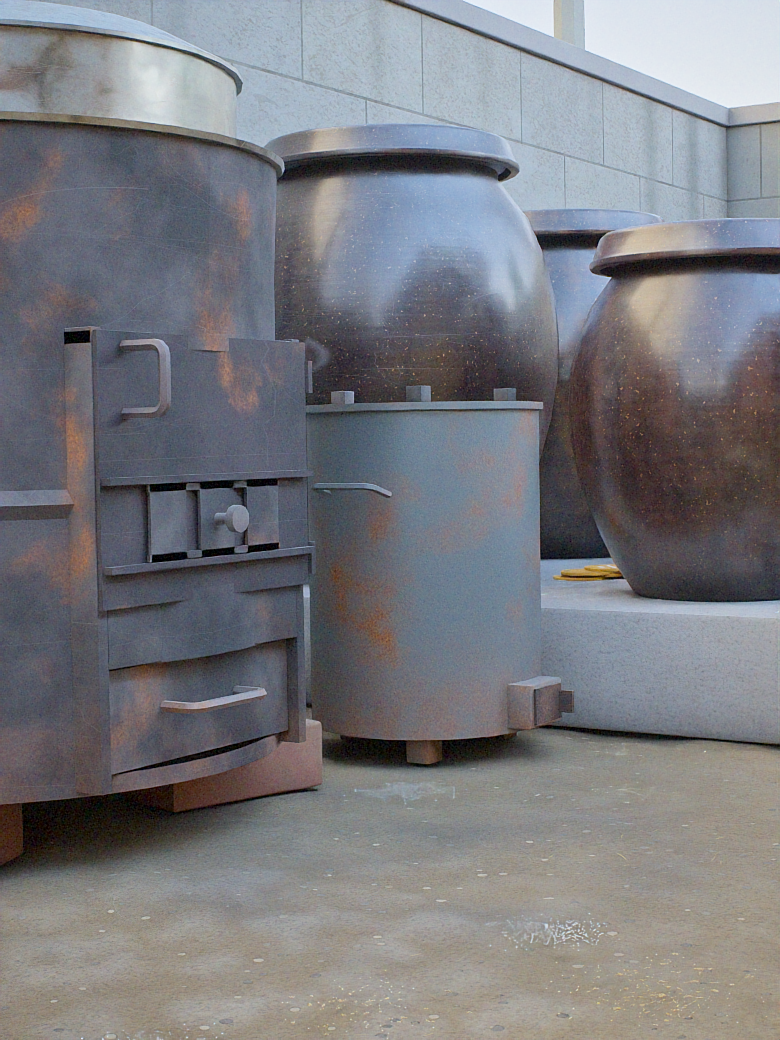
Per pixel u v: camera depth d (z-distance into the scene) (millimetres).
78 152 1385
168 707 1460
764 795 1716
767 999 1096
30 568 1384
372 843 1552
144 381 1417
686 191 4298
